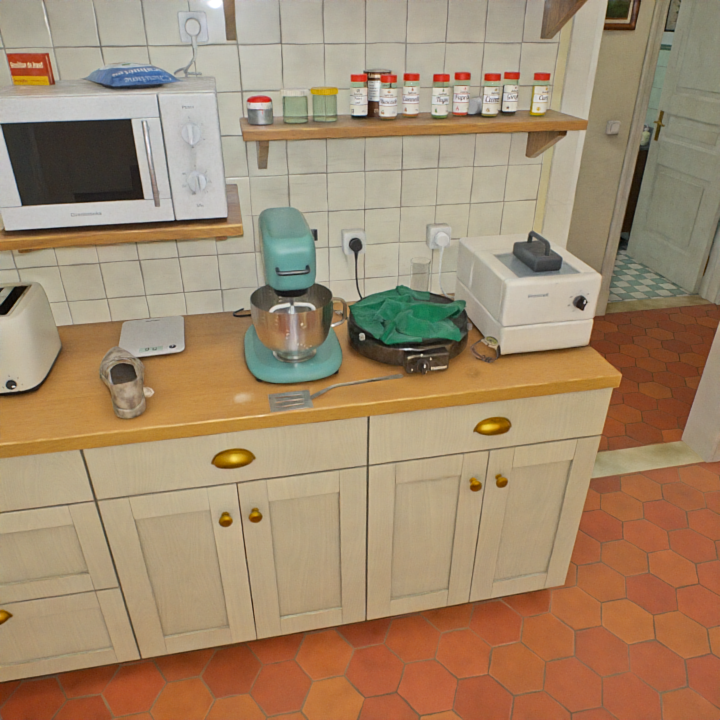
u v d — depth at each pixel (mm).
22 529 1423
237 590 1663
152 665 1814
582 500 1766
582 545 2228
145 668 1805
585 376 1524
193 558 1584
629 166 3461
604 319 3868
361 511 1611
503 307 1532
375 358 1557
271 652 1854
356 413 1428
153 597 1614
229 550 1585
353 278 1881
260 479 1498
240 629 1742
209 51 1505
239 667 1810
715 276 4043
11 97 1182
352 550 1676
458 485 1647
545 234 1934
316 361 1515
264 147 1478
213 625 1723
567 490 1732
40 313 1494
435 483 1626
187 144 1259
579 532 2284
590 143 3359
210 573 1622
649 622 1944
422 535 1714
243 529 1560
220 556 1589
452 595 1858
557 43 1661
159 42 1474
